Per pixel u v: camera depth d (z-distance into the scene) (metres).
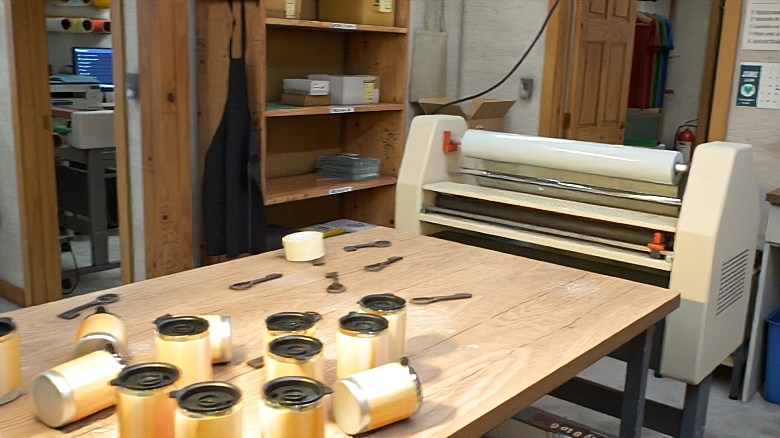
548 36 4.235
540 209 2.260
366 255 1.971
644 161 1.972
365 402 1.019
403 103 3.625
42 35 3.806
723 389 3.370
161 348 1.113
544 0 4.236
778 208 3.043
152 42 2.904
